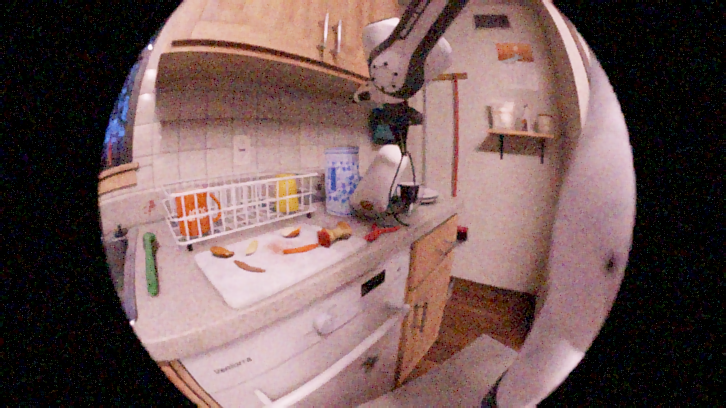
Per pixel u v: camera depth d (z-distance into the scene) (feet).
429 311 2.853
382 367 2.091
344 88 3.271
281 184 2.032
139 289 0.664
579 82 1.997
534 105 4.150
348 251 1.375
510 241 5.027
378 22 1.143
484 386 0.833
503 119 4.408
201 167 2.231
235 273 1.017
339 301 1.363
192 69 1.625
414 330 2.584
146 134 1.565
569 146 3.183
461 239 5.587
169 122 1.792
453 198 3.145
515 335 3.669
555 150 4.025
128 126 1.438
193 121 2.044
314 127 3.517
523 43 3.841
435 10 0.713
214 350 0.704
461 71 5.106
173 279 0.884
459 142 5.536
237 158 2.587
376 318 1.798
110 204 1.147
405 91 1.088
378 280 1.686
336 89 3.316
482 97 4.934
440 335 4.156
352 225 1.980
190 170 2.120
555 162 4.072
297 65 1.998
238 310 0.789
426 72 1.051
